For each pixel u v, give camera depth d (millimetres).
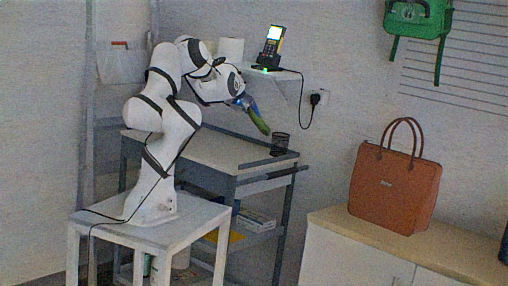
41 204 3201
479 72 2351
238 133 3139
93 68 3046
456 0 2361
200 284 3185
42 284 3343
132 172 3590
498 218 2418
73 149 3244
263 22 2977
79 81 3147
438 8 2218
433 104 2476
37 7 2864
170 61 2181
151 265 3167
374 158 2424
